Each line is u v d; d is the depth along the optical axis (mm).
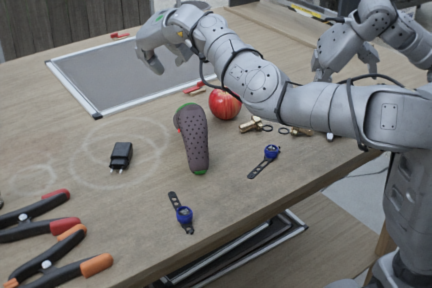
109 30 3445
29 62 1232
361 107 532
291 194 786
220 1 4476
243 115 992
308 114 570
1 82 1131
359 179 2158
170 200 760
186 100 1046
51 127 949
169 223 717
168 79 1135
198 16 699
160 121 970
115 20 3435
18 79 1144
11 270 625
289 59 1242
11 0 2867
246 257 1447
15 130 939
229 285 1362
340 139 918
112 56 1256
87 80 1130
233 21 1494
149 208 745
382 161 2278
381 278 757
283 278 1384
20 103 1037
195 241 686
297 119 585
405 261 720
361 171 2210
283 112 597
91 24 3327
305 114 573
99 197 766
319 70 792
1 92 1084
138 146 893
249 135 927
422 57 735
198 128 794
